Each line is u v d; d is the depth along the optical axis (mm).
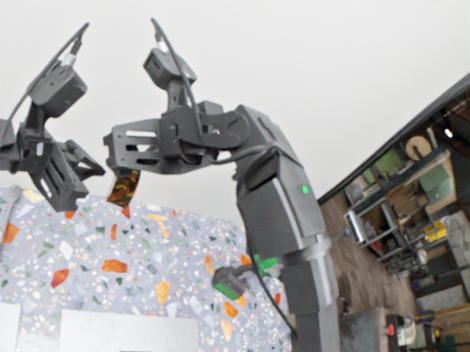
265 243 105
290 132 284
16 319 543
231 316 556
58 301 567
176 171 223
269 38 136
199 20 173
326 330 83
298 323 101
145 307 564
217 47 205
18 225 632
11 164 233
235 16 135
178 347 523
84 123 432
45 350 529
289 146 98
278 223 93
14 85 358
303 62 131
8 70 327
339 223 1684
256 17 116
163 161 216
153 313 559
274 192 90
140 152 209
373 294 1341
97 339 530
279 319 551
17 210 648
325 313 85
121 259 605
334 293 85
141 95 345
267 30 125
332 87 126
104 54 281
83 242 618
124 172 252
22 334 540
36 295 570
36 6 209
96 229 632
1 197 663
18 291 573
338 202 1847
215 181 512
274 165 97
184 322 543
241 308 564
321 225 86
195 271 598
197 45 217
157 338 531
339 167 270
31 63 312
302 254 92
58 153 222
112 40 253
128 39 245
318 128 228
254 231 111
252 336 536
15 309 550
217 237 638
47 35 259
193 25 186
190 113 146
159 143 209
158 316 557
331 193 348
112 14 208
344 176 280
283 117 263
